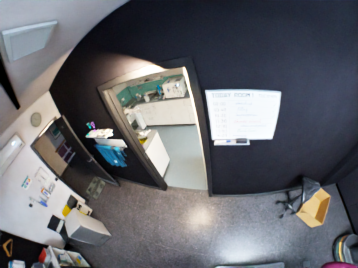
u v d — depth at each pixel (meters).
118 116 1.319
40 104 1.322
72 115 1.663
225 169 1.346
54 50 0.478
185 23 0.530
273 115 0.726
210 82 0.777
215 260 0.962
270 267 0.438
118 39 0.689
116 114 1.289
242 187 1.536
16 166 0.722
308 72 0.356
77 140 1.722
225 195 1.818
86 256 1.054
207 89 0.819
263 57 0.503
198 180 2.323
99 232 1.371
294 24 0.213
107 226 1.796
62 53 0.659
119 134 1.500
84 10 0.288
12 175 0.598
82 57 0.848
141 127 3.938
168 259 1.153
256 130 0.877
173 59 0.728
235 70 0.655
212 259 0.994
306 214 0.659
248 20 0.370
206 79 0.772
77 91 1.215
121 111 1.360
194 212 1.826
